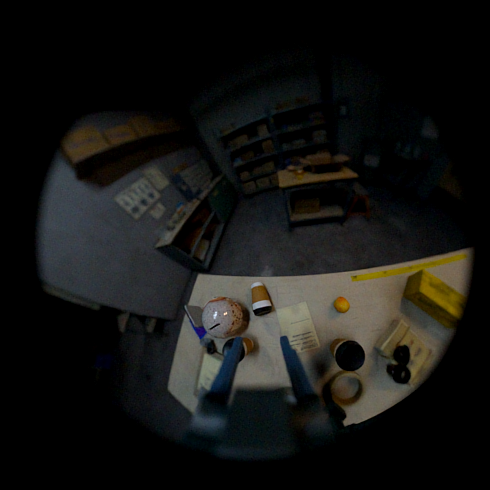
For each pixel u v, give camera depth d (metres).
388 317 0.164
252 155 2.162
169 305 1.342
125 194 0.869
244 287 0.414
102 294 0.567
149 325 1.091
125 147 0.646
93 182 0.495
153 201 1.265
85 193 0.439
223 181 2.281
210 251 1.876
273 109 1.407
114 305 0.654
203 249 1.757
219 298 0.311
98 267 0.581
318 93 0.972
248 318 0.334
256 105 1.372
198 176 1.875
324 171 0.965
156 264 1.284
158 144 1.190
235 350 0.099
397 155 0.765
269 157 2.325
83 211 0.445
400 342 0.100
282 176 1.225
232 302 0.311
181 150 1.678
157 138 1.018
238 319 0.277
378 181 1.455
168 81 0.772
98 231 0.605
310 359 0.196
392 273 0.218
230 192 2.559
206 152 2.298
